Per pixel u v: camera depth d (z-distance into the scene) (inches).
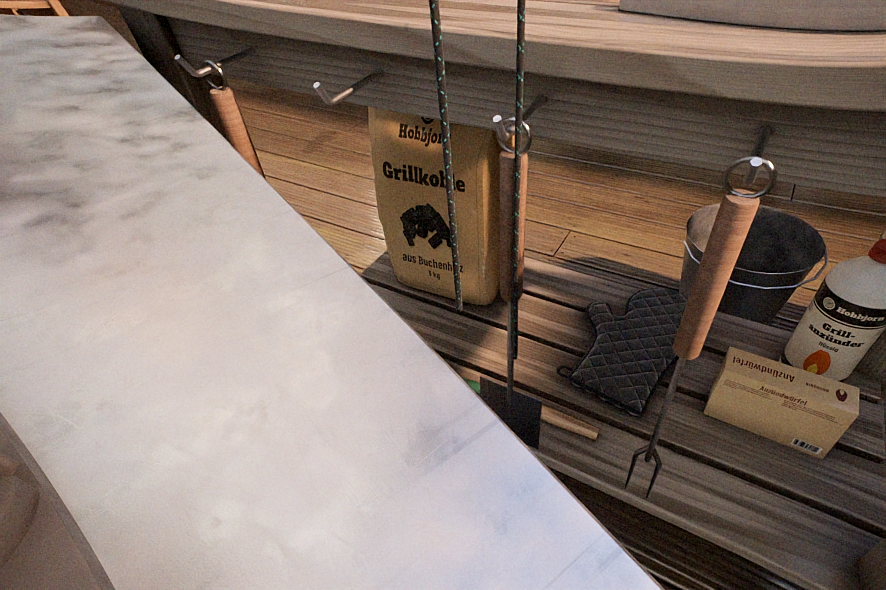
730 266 14.06
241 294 9.08
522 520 5.90
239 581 5.57
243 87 105.83
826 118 12.98
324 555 5.71
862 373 32.24
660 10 14.30
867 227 61.51
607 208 67.18
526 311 37.55
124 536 6.02
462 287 37.11
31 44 19.64
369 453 6.61
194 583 5.59
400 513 6.02
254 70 21.51
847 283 26.76
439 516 5.97
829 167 13.59
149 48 23.29
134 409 7.32
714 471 27.82
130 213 11.23
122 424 7.14
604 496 38.32
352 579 5.52
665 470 27.95
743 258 51.22
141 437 6.97
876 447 28.70
